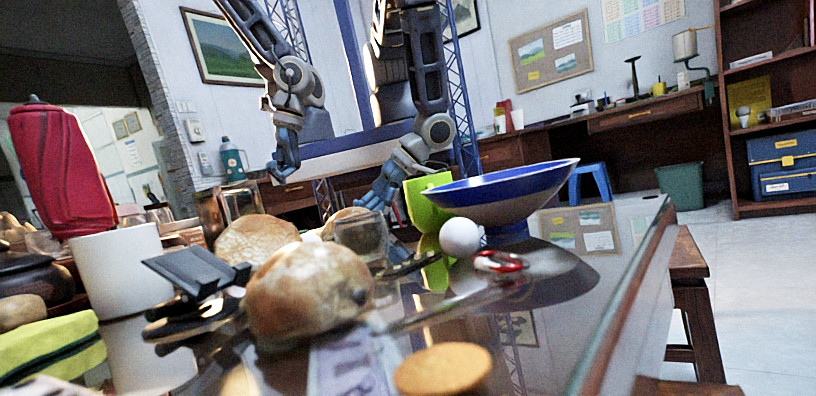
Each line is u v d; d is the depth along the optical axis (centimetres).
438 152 137.6
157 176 745.1
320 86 120.0
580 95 357.3
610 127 300.6
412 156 86.7
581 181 371.8
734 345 127.4
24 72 621.0
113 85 695.6
